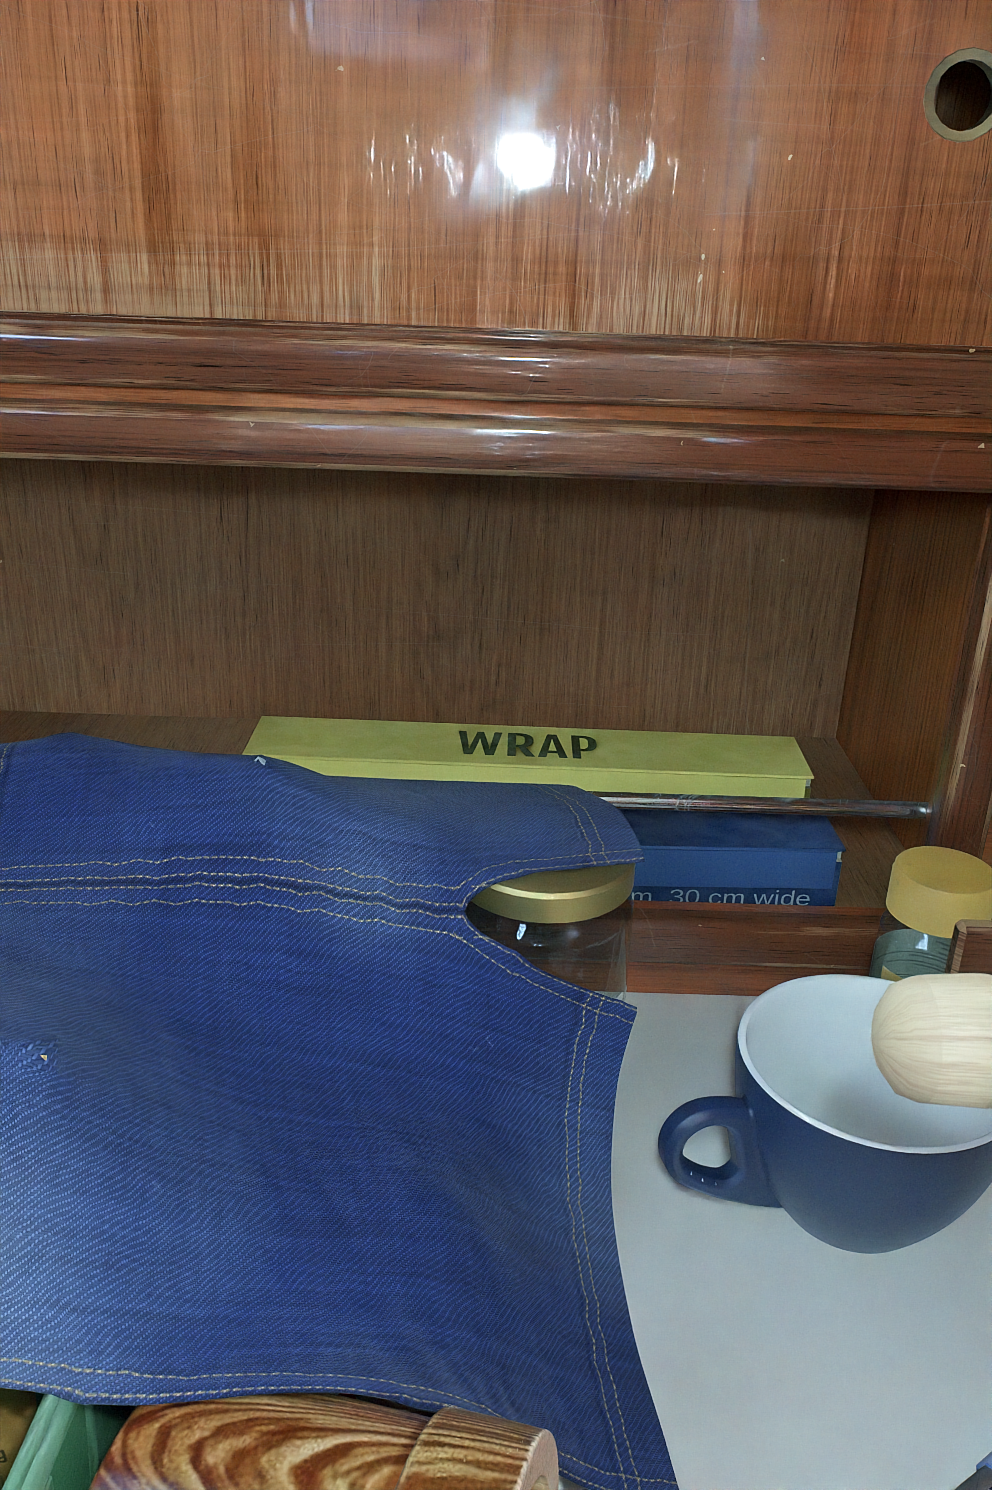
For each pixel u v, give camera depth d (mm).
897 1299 427
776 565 801
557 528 791
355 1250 353
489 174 468
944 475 473
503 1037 448
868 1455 373
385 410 477
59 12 447
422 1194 376
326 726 706
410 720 846
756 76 455
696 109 459
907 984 235
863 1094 490
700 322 490
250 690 837
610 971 582
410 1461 273
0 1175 314
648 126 461
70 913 414
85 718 835
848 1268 439
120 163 467
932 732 670
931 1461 372
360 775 671
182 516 788
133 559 800
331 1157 379
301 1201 360
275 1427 286
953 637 644
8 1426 340
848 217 474
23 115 460
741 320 489
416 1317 343
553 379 459
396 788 517
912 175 468
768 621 816
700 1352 405
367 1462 277
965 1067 225
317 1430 286
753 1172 440
